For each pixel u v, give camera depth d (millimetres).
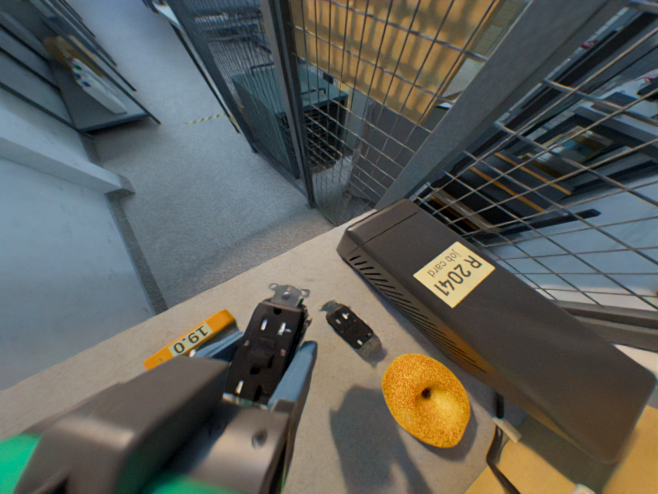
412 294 136
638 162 940
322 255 283
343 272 271
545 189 754
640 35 330
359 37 274
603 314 253
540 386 107
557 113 691
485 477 176
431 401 187
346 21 260
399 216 161
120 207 1279
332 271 271
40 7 1878
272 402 62
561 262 498
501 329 121
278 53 403
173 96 1992
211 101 1974
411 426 164
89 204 1086
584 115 732
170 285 1059
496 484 168
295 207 1354
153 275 1083
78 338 625
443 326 133
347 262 279
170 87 2077
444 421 169
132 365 210
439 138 151
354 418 196
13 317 542
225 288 254
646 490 130
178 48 2571
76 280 745
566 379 109
